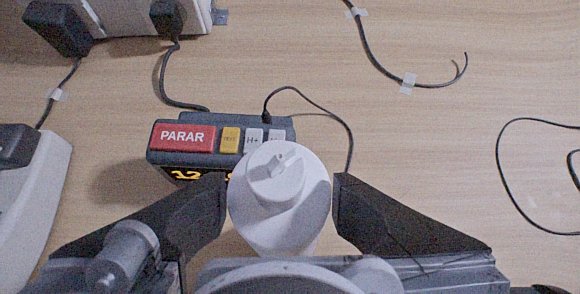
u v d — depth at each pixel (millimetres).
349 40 455
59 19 372
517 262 324
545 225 341
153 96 412
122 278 73
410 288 84
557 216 346
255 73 429
